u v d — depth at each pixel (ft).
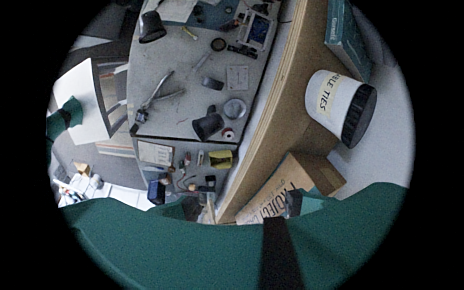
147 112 1.474
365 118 0.184
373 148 0.356
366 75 0.271
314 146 0.570
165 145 1.867
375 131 0.344
